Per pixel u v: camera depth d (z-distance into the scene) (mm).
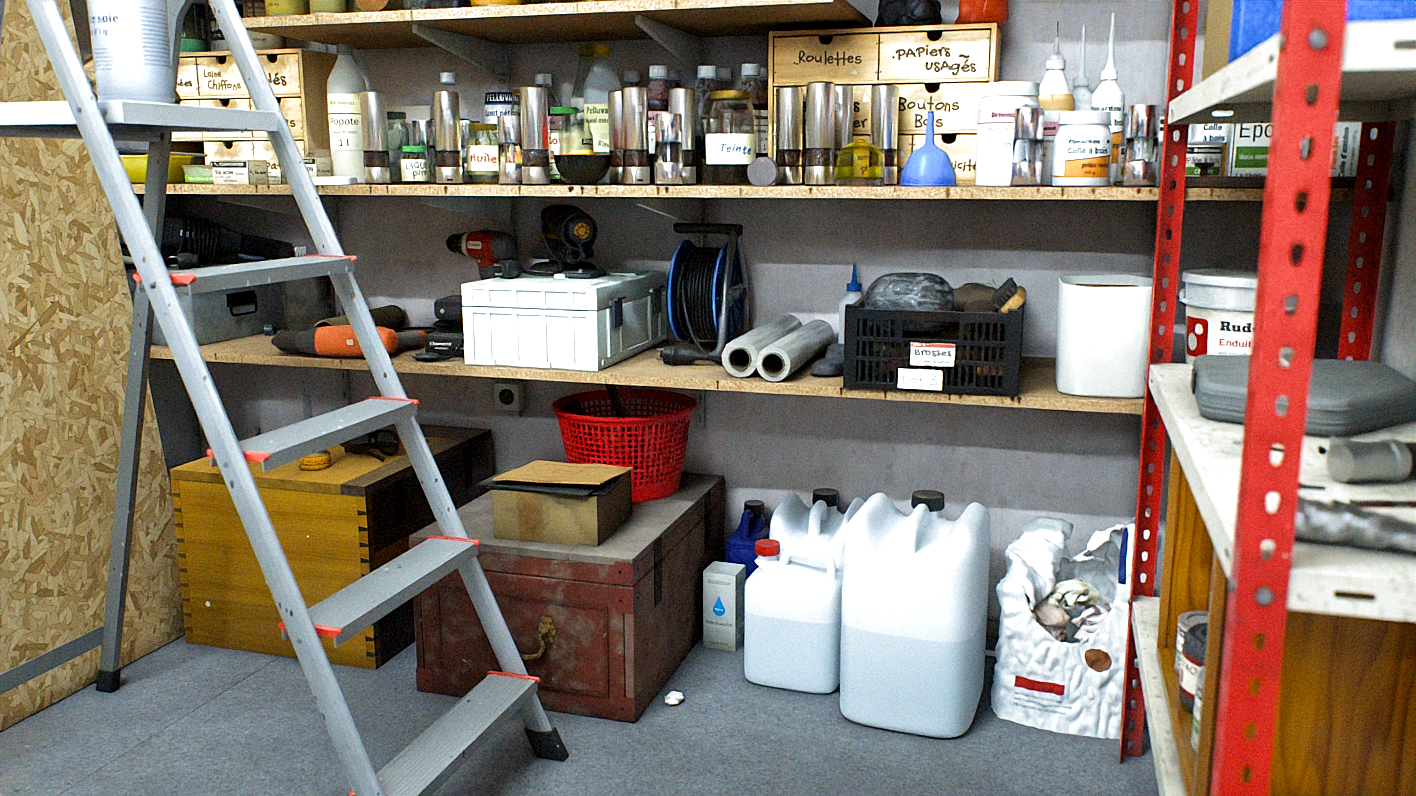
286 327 2704
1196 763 1201
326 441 1628
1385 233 1713
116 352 2325
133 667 2283
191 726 2040
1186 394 1550
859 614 1992
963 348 1931
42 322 2164
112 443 2297
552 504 2062
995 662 2303
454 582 2104
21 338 2118
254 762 1916
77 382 2229
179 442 2894
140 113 1531
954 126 2083
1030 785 1842
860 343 1946
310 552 2263
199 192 2290
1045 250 2266
